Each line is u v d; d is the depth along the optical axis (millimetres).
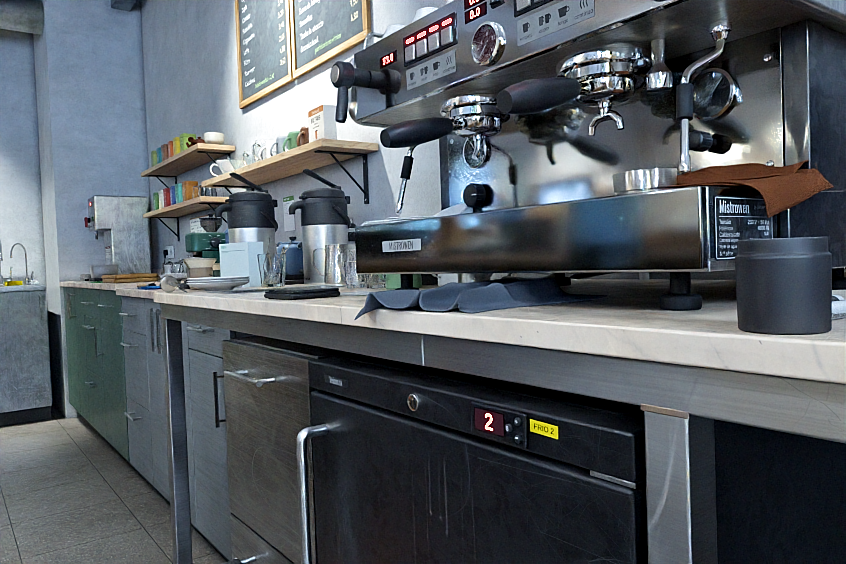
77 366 4067
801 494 724
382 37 1080
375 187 2291
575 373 592
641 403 537
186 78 3919
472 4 855
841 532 785
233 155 3363
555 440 615
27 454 3572
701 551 517
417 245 936
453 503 745
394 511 846
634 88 782
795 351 426
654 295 893
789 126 705
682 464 510
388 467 853
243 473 1307
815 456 744
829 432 423
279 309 1077
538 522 638
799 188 643
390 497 852
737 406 472
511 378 659
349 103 1104
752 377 462
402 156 2150
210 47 3562
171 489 1707
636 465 549
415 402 788
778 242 447
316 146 2159
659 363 522
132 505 2740
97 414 3595
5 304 4205
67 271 4413
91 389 3709
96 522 2569
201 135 3749
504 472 674
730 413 476
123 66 4618
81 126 4462
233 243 1975
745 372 466
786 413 444
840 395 417
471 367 709
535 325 613
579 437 592
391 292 828
